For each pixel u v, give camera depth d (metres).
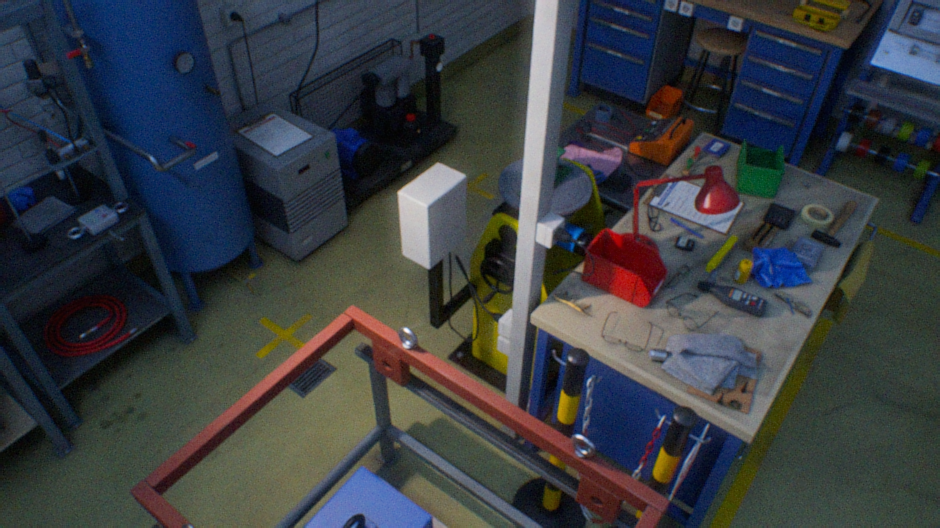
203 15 3.182
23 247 2.479
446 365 2.079
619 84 4.571
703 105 4.758
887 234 3.836
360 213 3.878
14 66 2.617
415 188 2.217
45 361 2.871
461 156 4.278
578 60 4.633
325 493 2.461
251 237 3.316
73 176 2.835
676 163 2.904
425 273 3.553
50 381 2.685
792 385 3.092
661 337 2.230
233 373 3.084
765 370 2.142
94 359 2.885
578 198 2.517
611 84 4.608
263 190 3.349
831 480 2.761
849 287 2.477
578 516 2.610
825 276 2.442
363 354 2.373
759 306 2.290
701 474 2.319
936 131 4.163
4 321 2.423
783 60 3.843
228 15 3.229
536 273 2.242
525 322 2.367
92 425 2.878
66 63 2.318
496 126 4.521
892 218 3.937
